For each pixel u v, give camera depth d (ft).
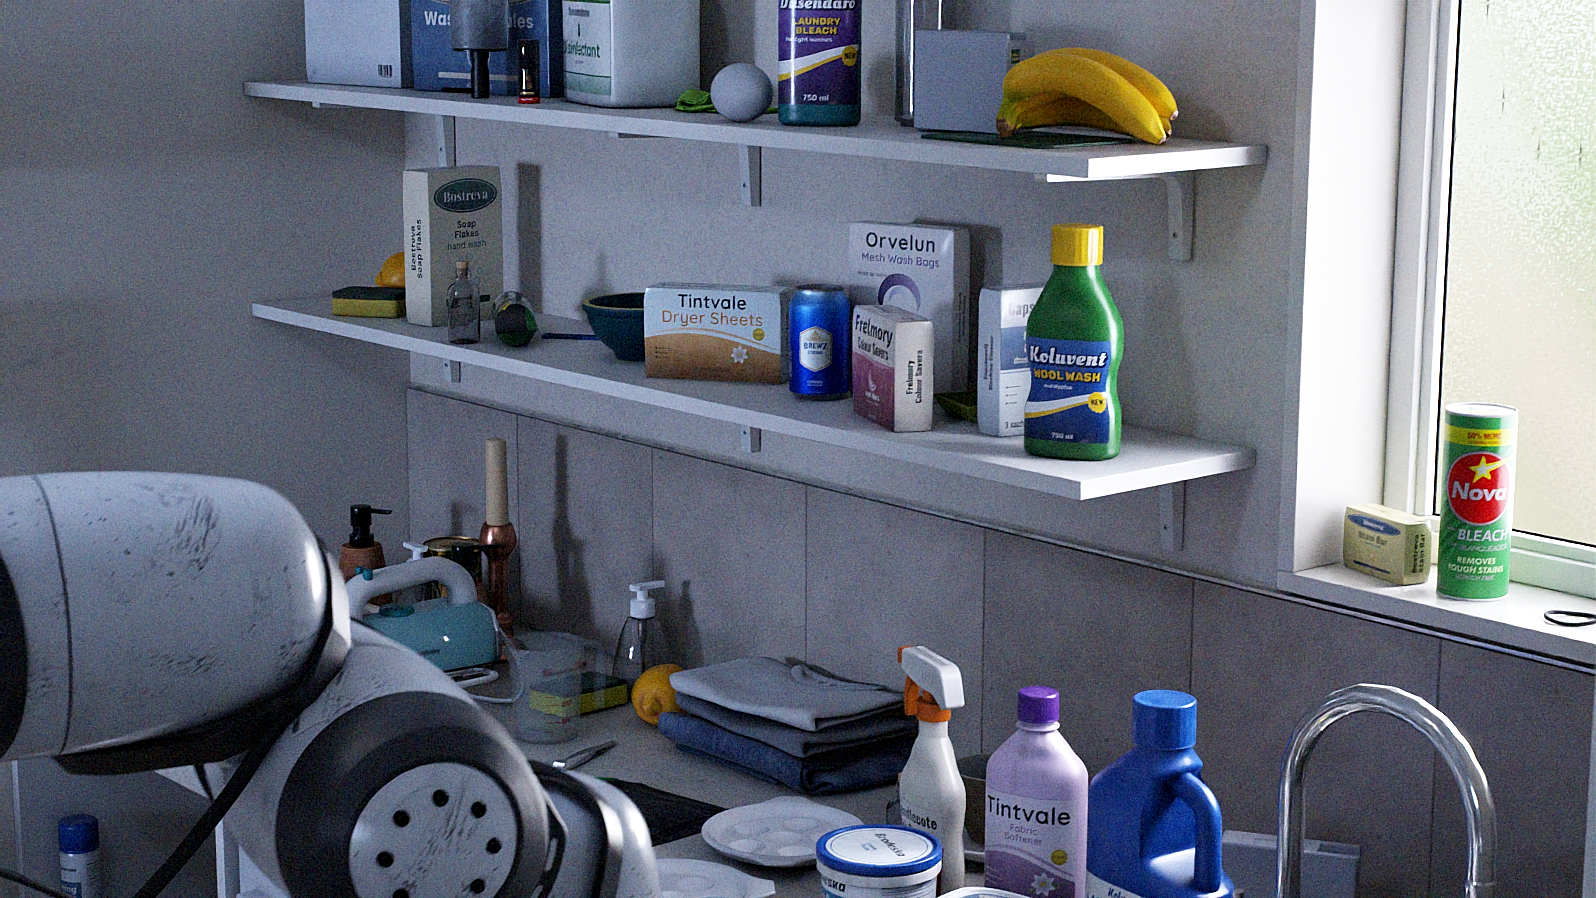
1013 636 9.569
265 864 3.479
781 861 8.742
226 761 3.496
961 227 9.563
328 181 12.098
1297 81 8.282
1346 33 8.308
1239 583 8.718
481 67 10.636
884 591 10.077
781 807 9.320
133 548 3.312
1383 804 8.378
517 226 11.711
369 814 3.302
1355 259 8.505
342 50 11.477
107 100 11.346
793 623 10.519
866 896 7.978
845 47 9.131
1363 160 8.457
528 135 11.562
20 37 11.057
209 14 11.595
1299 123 8.295
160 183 11.561
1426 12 8.425
